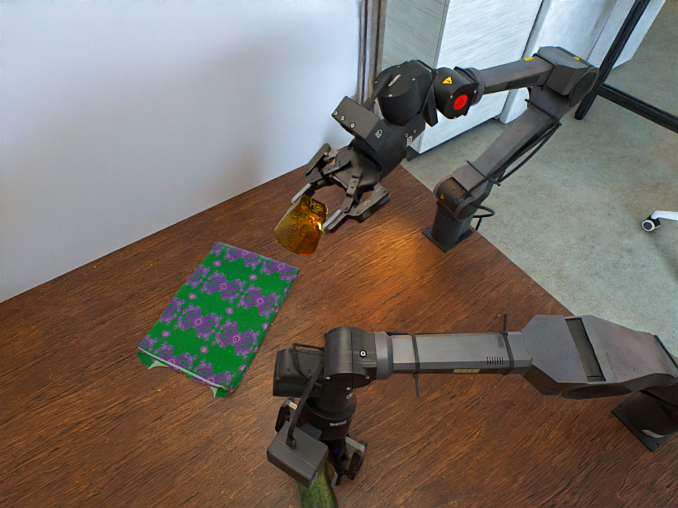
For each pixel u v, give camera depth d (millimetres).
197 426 700
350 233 949
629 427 681
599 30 2170
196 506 630
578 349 455
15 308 847
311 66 896
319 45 872
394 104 536
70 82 657
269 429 694
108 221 870
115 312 836
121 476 657
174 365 759
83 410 720
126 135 767
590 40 2187
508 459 660
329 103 998
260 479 650
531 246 1818
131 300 853
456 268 884
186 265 904
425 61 1724
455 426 691
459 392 725
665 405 543
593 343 455
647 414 646
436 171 2122
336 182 596
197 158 890
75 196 791
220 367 753
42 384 750
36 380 754
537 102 748
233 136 904
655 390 493
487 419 697
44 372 763
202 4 689
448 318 813
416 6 1626
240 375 745
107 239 900
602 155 2170
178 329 799
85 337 804
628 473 645
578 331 466
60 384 749
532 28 1909
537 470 650
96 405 725
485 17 1652
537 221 1904
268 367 760
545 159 2160
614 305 1633
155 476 655
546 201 1979
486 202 1983
